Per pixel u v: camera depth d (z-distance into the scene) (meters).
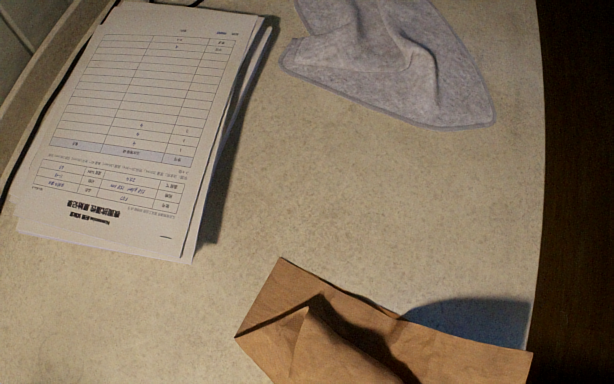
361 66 0.447
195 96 0.390
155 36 0.422
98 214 0.346
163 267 0.377
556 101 1.526
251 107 0.439
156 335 0.353
